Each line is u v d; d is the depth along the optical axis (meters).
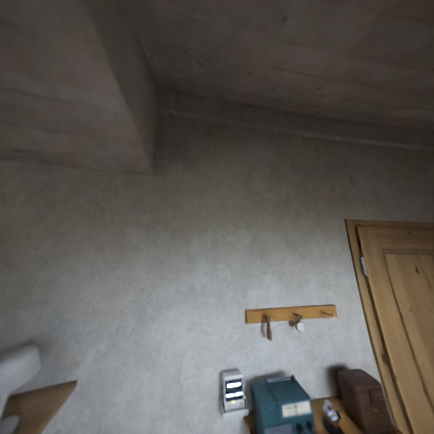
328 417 0.575
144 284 0.633
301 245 0.813
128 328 0.594
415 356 0.781
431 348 0.804
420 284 0.872
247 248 0.751
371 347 0.775
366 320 0.791
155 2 0.372
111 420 0.539
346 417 0.620
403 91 0.651
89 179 0.671
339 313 0.778
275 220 0.812
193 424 0.580
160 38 0.473
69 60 0.291
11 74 0.321
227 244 0.735
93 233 0.633
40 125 0.442
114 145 0.517
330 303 0.780
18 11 0.243
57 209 0.625
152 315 0.617
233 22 0.393
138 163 0.628
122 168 0.669
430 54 0.469
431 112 0.839
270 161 0.880
